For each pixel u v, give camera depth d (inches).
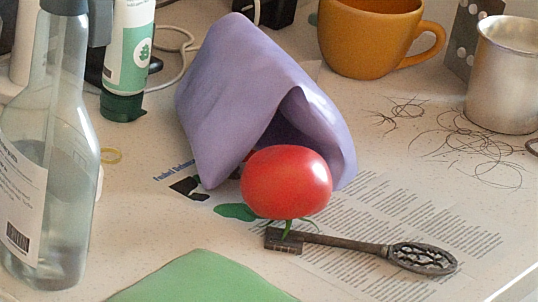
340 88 49.12
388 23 47.94
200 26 52.65
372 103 48.32
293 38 52.52
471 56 49.95
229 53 43.13
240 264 38.13
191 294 36.50
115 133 44.56
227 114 41.57
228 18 44.80
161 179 42.27
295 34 52.87
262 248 39.49
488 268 39.83
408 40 48.83
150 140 44.38
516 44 48.42
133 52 43.91
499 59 46.17
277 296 37.22
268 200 38.90
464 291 38.70
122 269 37.87
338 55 49.12
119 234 39.37
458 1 54.36
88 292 36.79
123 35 43.61
